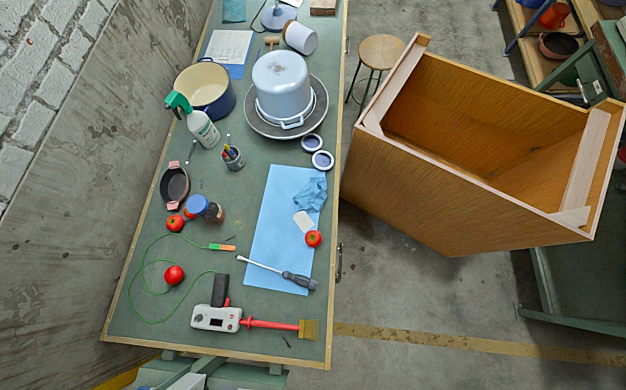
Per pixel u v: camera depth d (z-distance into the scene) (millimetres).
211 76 1024
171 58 996
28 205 548
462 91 1155
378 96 977
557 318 1176
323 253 779
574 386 1280
